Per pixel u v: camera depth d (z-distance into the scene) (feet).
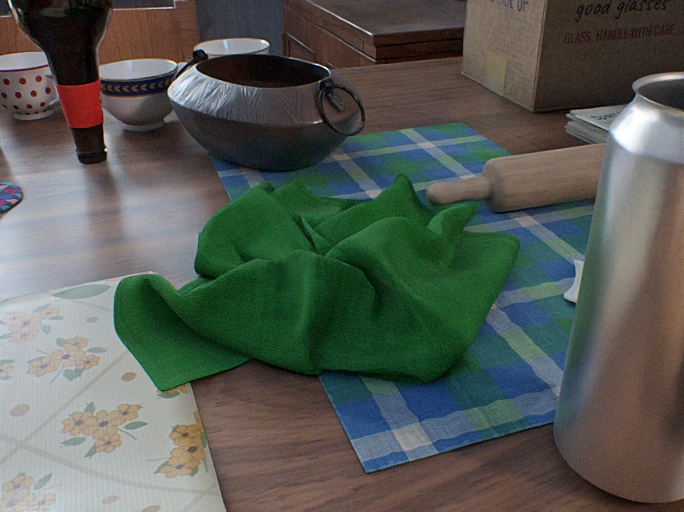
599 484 0.936
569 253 1.560
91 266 1.545
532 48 2.404
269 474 1.003
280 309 1.236
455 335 1.203
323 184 1.923
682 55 2.542
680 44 2.517
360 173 1.992
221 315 1.232
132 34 2.884
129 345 1.256
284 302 1.242
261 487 0.982
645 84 0.813
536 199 1.693
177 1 2.855
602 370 0.868
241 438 1.068
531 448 1.041
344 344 1.231
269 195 1.568
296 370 1.188
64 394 1.146
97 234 1.682
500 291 1.378
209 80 1.960
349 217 1.546
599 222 0.828
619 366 0.845
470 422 1.086
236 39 2.726
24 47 2.797
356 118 1.958
